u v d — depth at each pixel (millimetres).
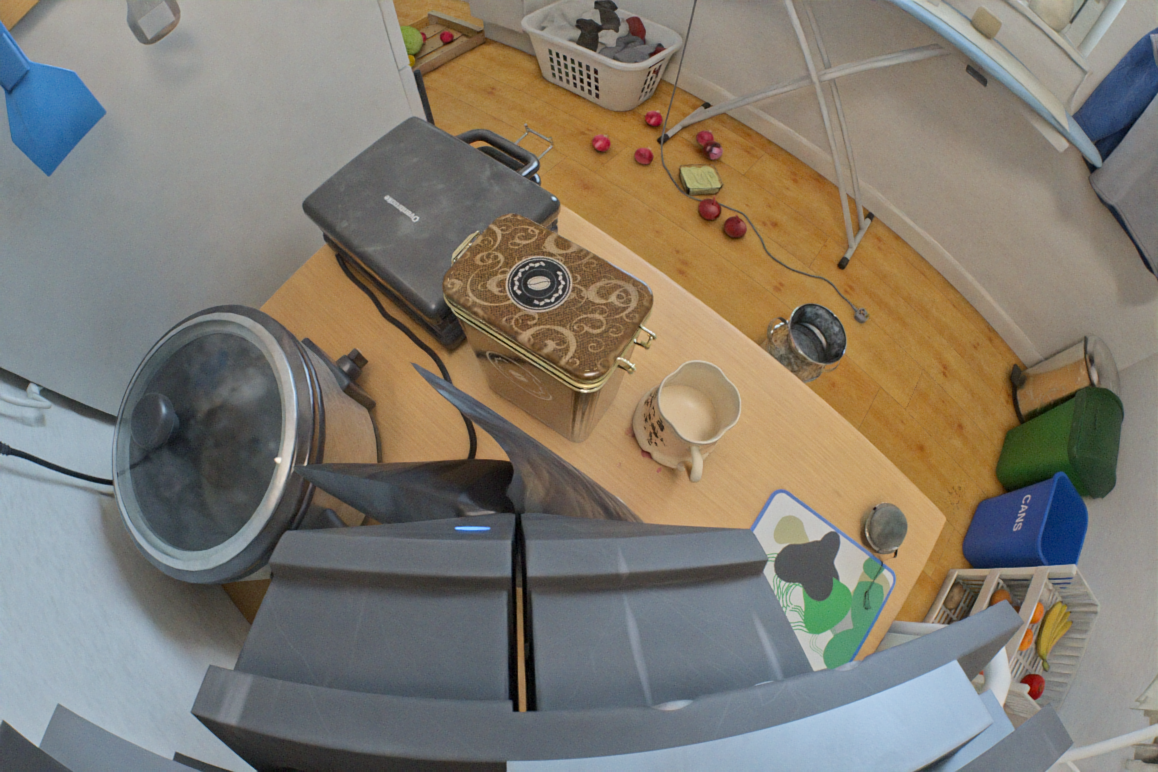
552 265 286
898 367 1283
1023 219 960
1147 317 675
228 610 383
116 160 254
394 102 490
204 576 260
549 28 1363
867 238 1427
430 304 392
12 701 88
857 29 942
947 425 1227
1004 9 524
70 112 170
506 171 435
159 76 236
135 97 230
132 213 304
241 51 287
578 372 266
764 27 1164
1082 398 841
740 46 1295
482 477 158
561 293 280
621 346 271
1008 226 1028
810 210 1452
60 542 224
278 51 319
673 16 1352
